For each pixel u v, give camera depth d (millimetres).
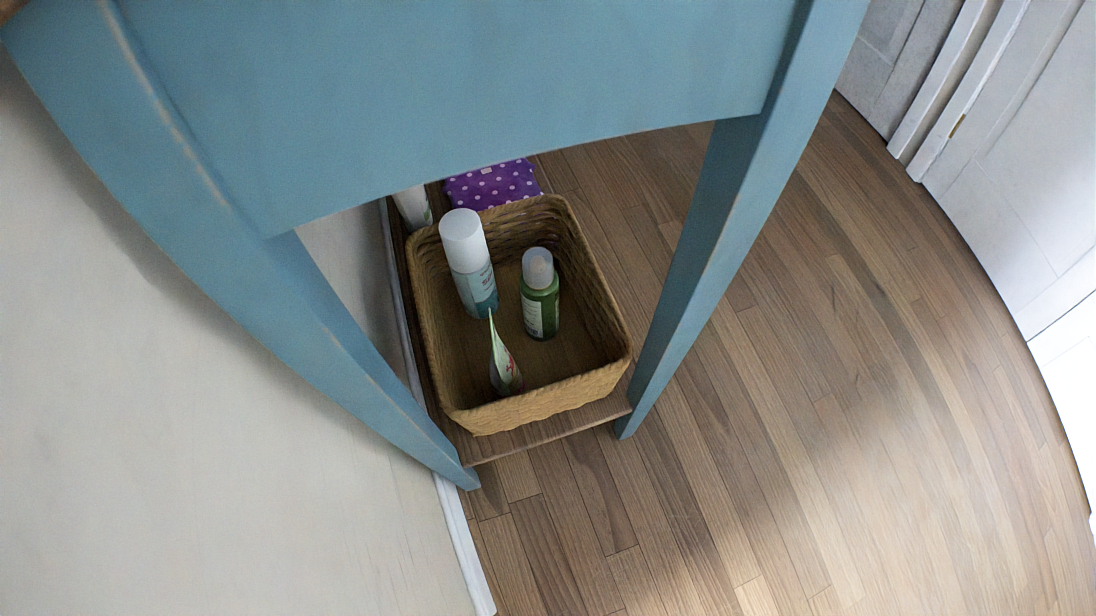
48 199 82
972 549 601
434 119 143
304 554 208
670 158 1064
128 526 92
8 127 58
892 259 939
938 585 578
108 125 79
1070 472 640
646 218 969
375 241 743
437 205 757
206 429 163
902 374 796
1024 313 809
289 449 242
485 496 696
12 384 59
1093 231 543
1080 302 620
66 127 69
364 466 366
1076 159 538
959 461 696
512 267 687
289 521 208
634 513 686
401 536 388
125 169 93
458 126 149
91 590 63
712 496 697
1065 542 553
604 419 589
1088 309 593
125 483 99
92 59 61
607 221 963
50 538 56
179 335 162
